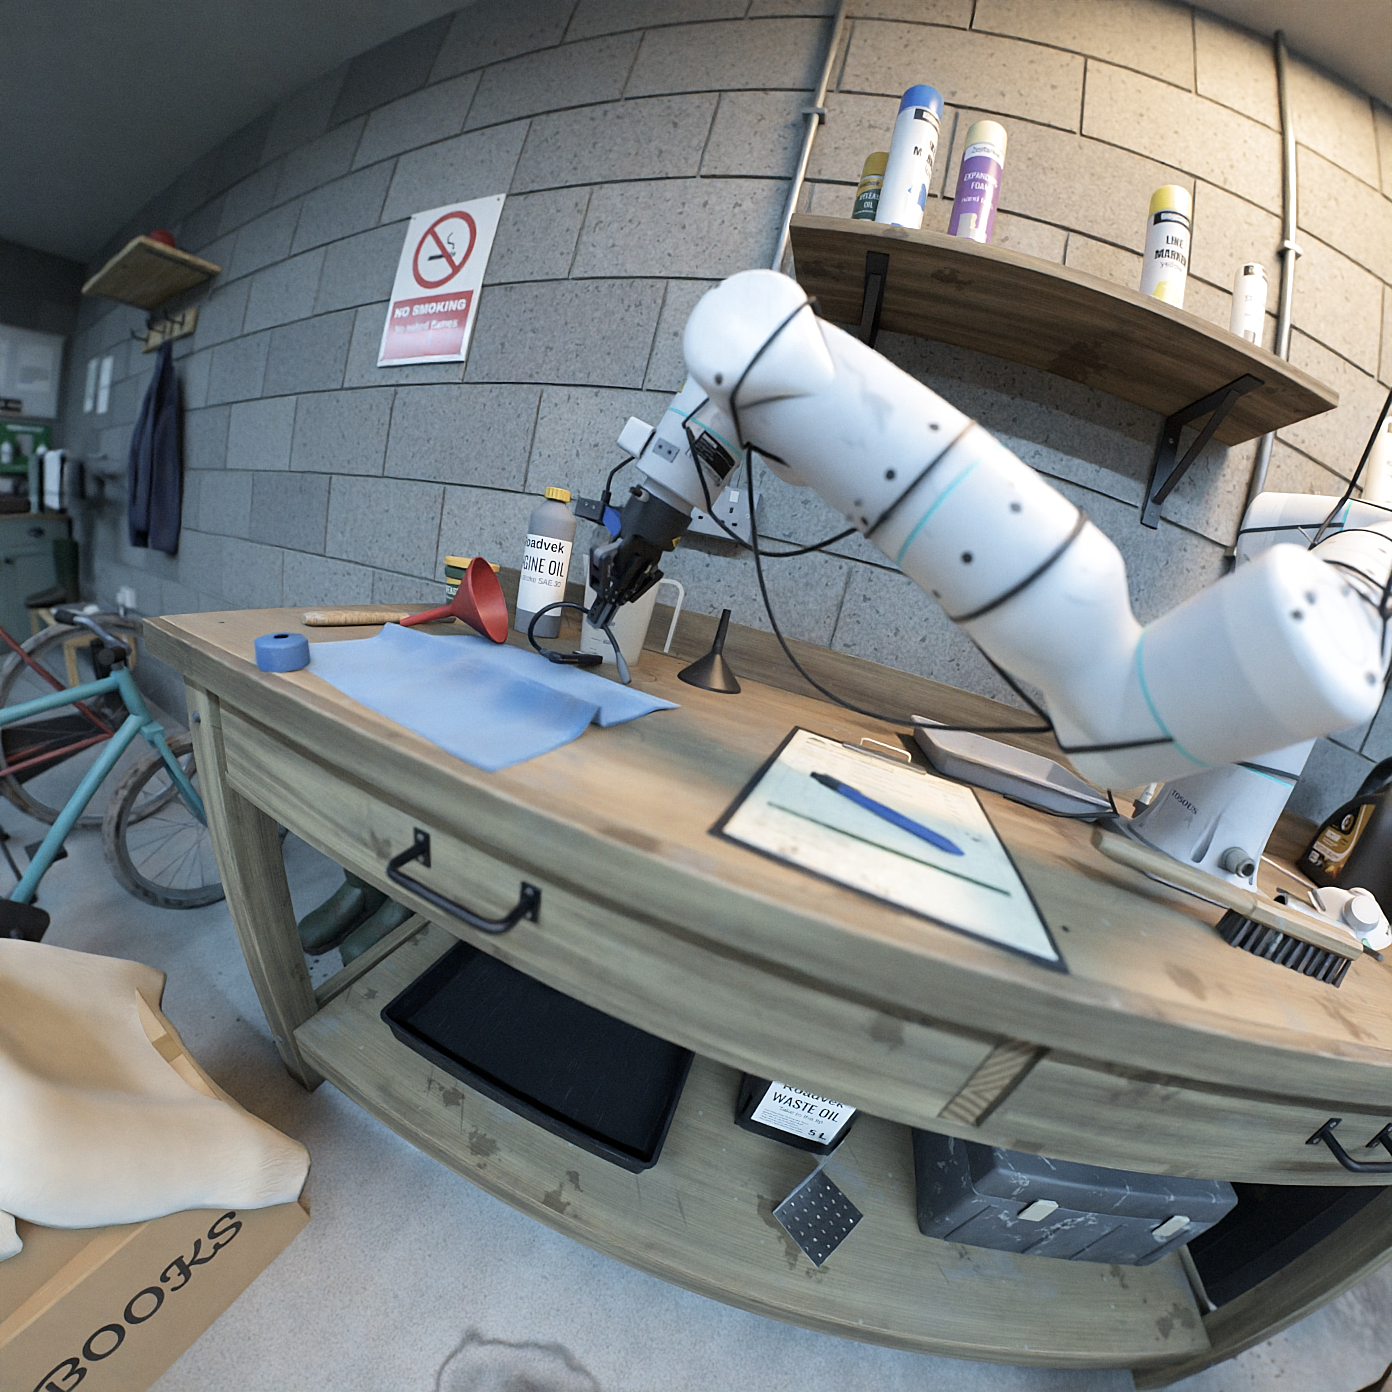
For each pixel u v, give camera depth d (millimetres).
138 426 1083
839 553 740
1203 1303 349
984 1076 262
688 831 274
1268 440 452
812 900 236
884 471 257
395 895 388
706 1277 453
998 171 404
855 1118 604
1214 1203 367
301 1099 645
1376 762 497
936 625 723
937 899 252
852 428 259
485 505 904
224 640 380
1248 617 152
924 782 465
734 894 234
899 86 469
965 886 273
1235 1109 205
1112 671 233
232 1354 268
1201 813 360
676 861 242
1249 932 257
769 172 584
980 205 424
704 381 292
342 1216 503
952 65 426
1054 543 217
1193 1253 505
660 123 596
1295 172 268
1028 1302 413
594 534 853
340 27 545
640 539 492
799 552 412
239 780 433
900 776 465
